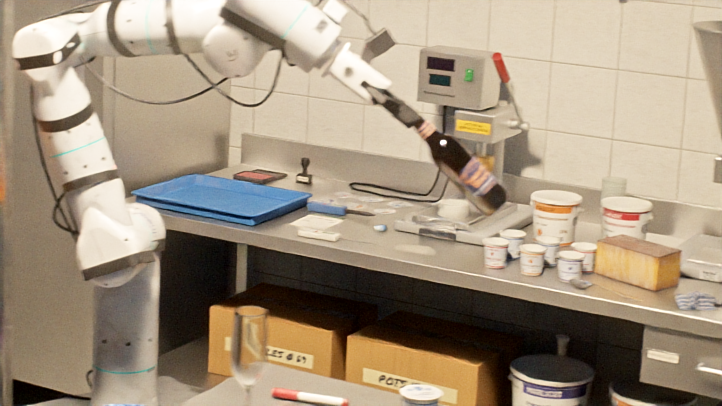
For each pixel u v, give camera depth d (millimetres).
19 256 4635
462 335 4354
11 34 2996
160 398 3163
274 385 2756
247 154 4956
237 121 5004
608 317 4477
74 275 4541
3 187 3039
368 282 4853
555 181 4468
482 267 3919
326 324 4396
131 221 2890
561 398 4053
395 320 4460
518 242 3986
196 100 4799
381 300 4840
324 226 4243
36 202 4571
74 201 2855
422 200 4561
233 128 5016
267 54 4911
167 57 4634
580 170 4452
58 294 4582
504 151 4560
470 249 4082
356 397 2716
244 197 4515
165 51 2819
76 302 4553
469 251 4062
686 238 4286
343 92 4796
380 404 2689
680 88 4273
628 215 4076
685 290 3799
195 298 4942
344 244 4075
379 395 2731
